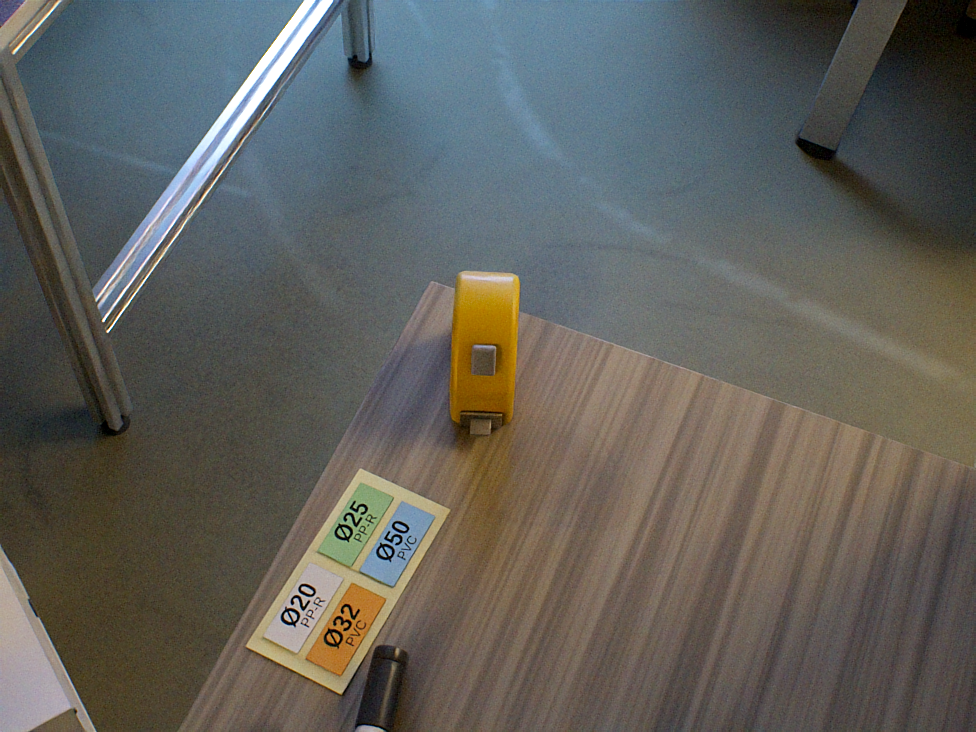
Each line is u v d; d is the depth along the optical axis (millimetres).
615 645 752
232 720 723
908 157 2198
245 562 1766
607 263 2060
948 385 1948
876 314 2017
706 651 751
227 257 2051
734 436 830
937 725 730
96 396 1812
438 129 2210
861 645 755
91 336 1692
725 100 2262
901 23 2378
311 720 724
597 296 2024
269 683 735
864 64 2014
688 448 824
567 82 2278
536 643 751
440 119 2223
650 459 819
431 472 811
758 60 2318
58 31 2320
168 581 1749
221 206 2108
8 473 1833
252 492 1825
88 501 1812
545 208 2120
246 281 2026
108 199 2111
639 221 2109
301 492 1826
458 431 828
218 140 1898
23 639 1339
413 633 753
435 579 772
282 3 2373
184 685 1671
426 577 772
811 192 2151
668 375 854
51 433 1870
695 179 2161
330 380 1929
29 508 1804
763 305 2022
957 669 748
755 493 808
